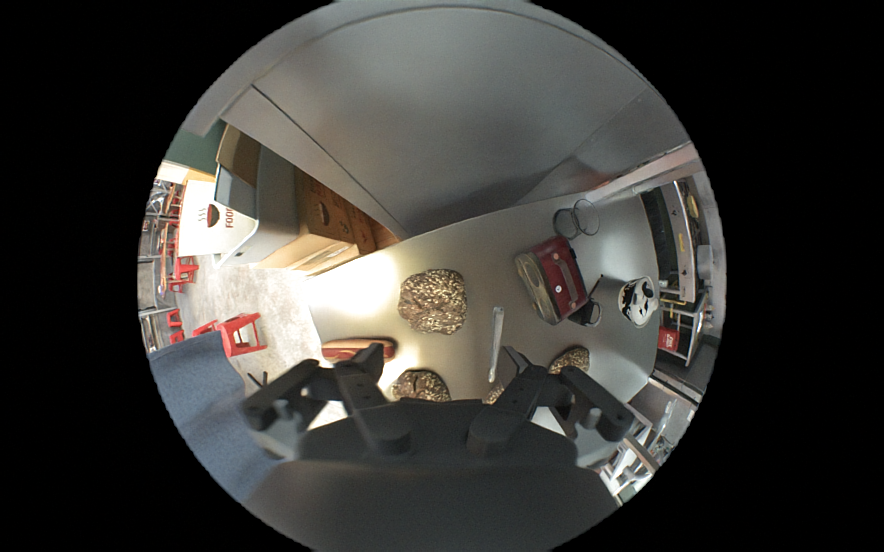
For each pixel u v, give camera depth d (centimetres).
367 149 14.1
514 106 11.8
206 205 28.5
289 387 6.2
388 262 37.4
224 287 149.1
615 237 34.7
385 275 37.5
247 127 5.2
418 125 13.0
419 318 34.7
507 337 37.1
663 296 93.0
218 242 34.3
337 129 10.2
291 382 6.7
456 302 33.7
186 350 16.5
